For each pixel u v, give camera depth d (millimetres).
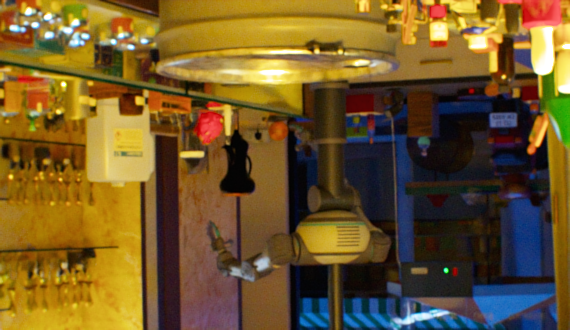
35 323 5721
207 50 3084
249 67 3483
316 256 4350
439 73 6669
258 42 3039
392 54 3247
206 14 3087
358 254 4375
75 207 6064
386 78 6780
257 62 3380
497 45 2331
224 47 3062
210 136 4449
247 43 3044
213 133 4446
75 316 6031
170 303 6239
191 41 3116
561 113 1667
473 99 7204
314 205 4393
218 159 6780
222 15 3062
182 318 6352
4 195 5536
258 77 3627
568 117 1662
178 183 6355
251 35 3042
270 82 3637
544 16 762
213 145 6730
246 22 3033
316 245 4317
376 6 3166
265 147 7639
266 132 7598
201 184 6590
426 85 6713
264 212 7631
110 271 6058
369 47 3137
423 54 6705
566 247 6407
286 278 7566
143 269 6006
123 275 6030
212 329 6653
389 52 3223
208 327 6612
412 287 7265
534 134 2873
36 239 5753
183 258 6383
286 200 7595
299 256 4346
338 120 4393
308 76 3621
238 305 6948
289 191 7622
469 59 6608
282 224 7585
